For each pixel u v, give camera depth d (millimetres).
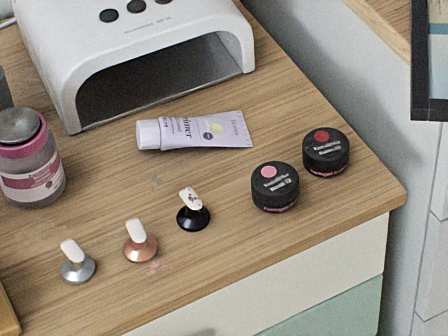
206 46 994
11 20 1042
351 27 932
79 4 920
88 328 778
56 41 898
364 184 861
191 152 901
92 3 919
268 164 850
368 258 924
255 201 846
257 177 840
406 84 876
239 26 919
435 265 984
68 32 896
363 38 918
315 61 1044
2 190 863
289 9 1053
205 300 838
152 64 980
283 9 1068
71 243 798
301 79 958
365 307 988
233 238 830
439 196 909
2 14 1077
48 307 794
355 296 962
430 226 951
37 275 817
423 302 1040
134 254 817
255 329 912
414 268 1021
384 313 1153
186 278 804
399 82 887
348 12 926
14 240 844
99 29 893
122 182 881
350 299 962
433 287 1015
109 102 947
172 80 962
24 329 781
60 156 908
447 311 1072
